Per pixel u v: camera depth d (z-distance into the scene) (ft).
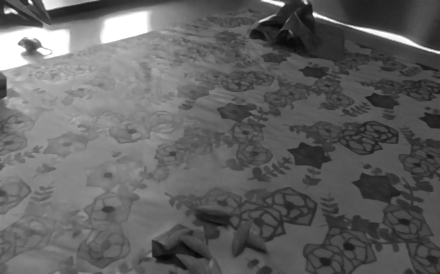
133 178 1.485
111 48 2.523
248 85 2.189
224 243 1.249
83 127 1.752
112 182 1.460
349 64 2.519
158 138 1.713
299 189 1.485
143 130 1.758
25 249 1.189
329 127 1.867
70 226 1.273
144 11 3.215
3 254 1.169
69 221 1.290
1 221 1.275
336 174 1.572
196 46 2.631
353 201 1.446
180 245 1.217
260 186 1.487
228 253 1.217
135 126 1.782
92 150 1.616
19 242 1.209
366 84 2.285
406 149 1.748
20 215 1.301
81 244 1.215
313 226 1.331
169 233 1.259
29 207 1.333
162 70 2.290
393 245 1.281
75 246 1.208
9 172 1.475
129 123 1.800
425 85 2.319
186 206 1.377
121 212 1.336
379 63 2.561
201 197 1.419
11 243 1.204
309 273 1.172
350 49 2.744
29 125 1.742
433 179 1.580
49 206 1.341
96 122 1.792
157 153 1.623
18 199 1.361
